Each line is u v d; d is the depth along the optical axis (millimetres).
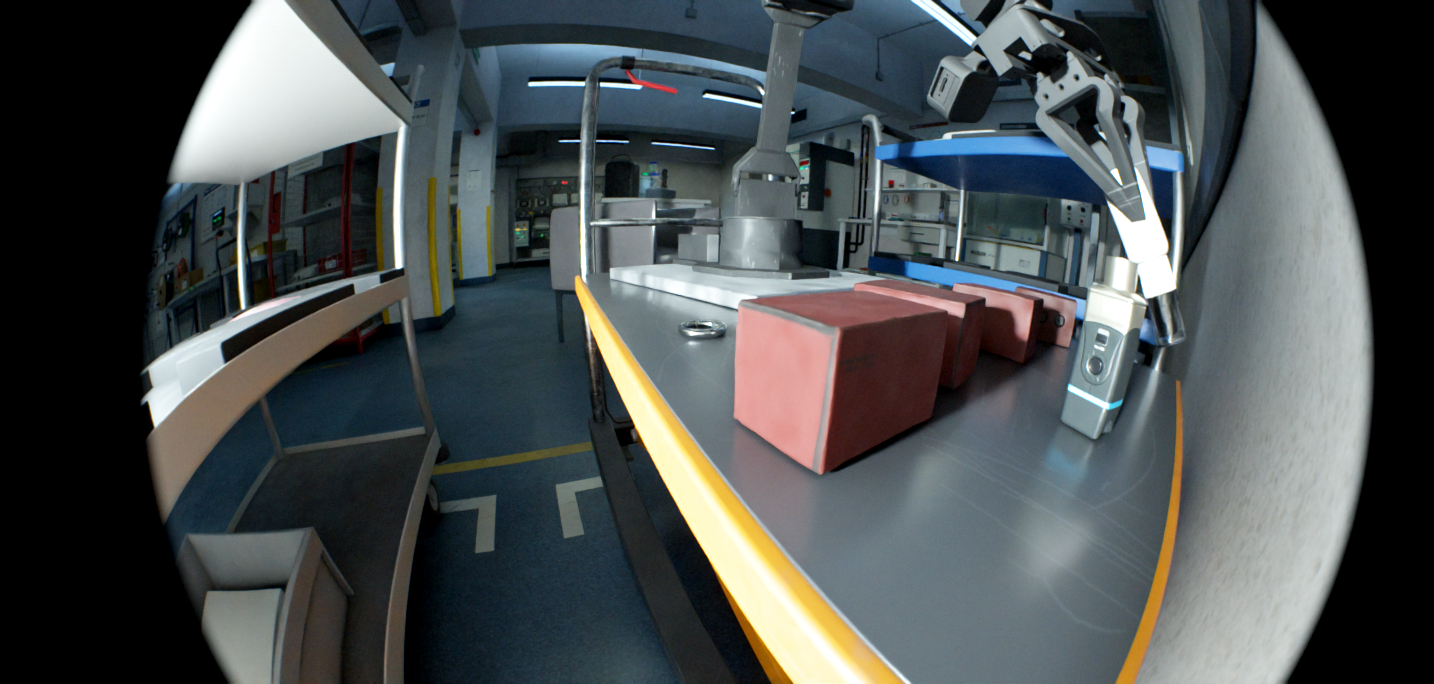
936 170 1026
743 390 153
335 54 122
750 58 2902
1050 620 61
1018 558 84
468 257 4307
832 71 3177
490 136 3911
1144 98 682
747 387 151
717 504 115
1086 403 147
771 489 119
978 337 223
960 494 115
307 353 195
